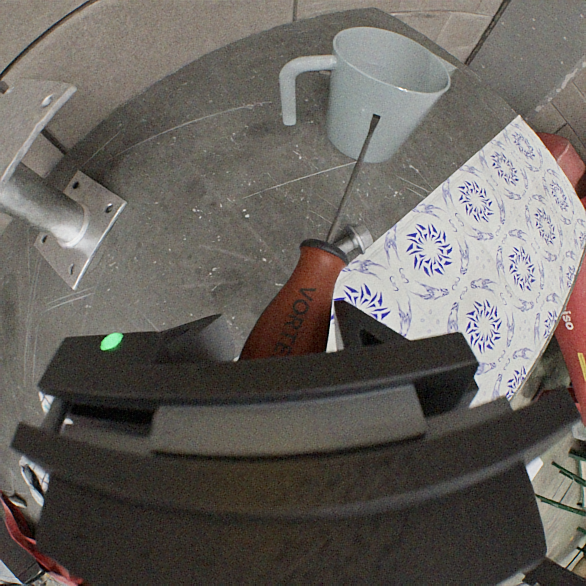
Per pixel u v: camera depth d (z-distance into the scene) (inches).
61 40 4.45
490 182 9.88
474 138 10.24
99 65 7.27
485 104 10.77
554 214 9.96
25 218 5.78
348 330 3.24
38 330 8.35
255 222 9.20
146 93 9.98
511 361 8.84
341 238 9.23
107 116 10.35
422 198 9.58
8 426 7.50
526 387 42.19
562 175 10.33
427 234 9.35
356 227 8.42
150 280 8.83
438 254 9.27
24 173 4.92
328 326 3.59
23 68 3.99
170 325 8.66
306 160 9.59
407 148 9.88
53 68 5.39
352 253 9.18
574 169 18.04
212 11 8.35
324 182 9.49
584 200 17.27
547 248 9.63
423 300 9.02
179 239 9.04
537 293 9.28
